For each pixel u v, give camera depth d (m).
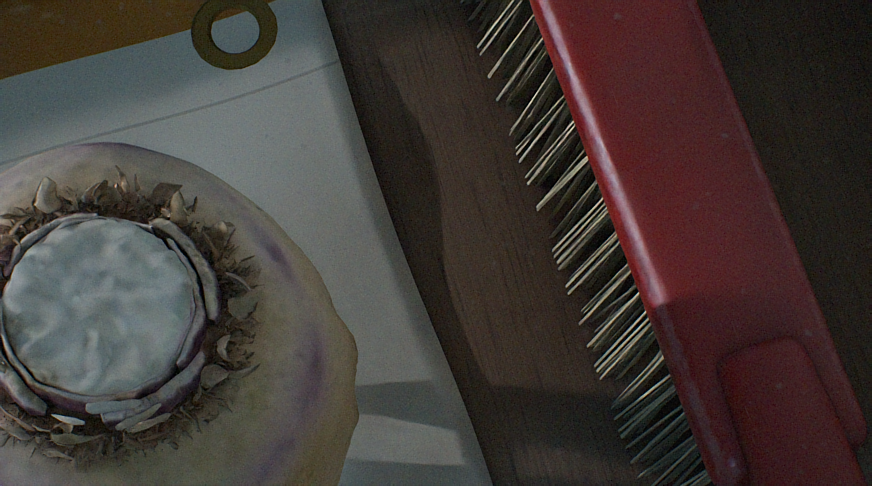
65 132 0.636
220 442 0.463
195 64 0.640
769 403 0.537
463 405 0.608
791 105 0.633
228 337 0.462
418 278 0.621
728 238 0.557
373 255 0.621
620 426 0.607
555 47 0.579
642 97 0.569
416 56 0.641
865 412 0.606
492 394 0.611
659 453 0.597
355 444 0.606
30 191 0.480
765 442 0.535
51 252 0.464
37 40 0.644
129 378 0.454
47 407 0.460
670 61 0.572
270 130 0.632
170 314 0.459
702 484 0.573
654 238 0.558
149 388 0.456
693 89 0.570
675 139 0.565
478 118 0.635
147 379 0.455
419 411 0.608
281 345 0.470
